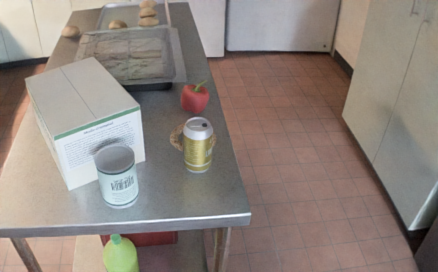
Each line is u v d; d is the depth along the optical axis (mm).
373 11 1786
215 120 1027
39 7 2855
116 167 743
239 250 1793
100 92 853
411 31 1484
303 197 2016
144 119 1042
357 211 1923
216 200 819
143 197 834
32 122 1062
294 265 1712
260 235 1850
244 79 2936
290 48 3223
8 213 812
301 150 2298
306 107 2640
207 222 799
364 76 2014
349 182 2083
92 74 919
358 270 1660
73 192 852
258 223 1904
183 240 1544
